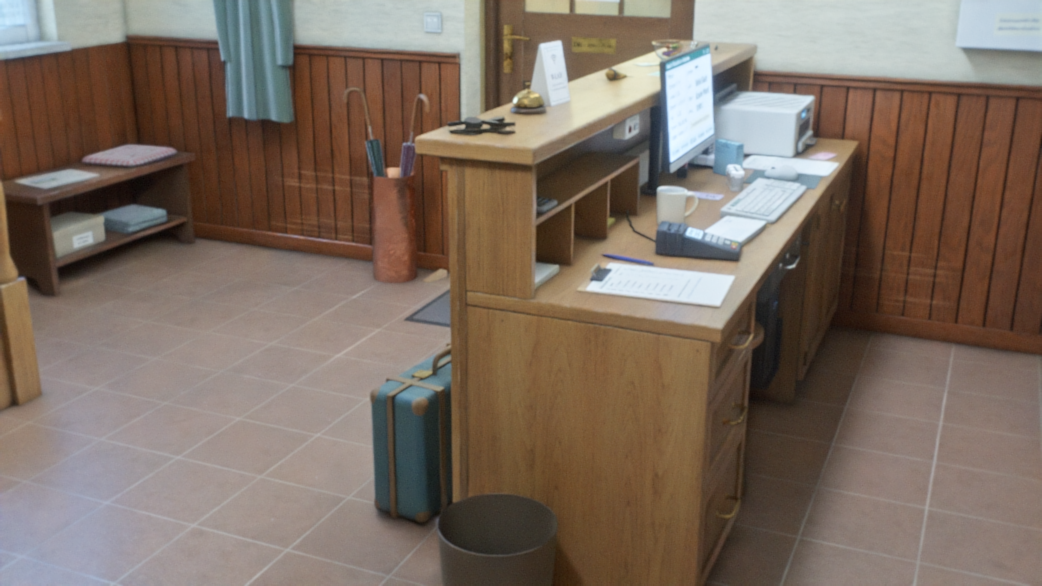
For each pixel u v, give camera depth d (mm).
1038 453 3396
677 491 2405
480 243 2417
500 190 2359
